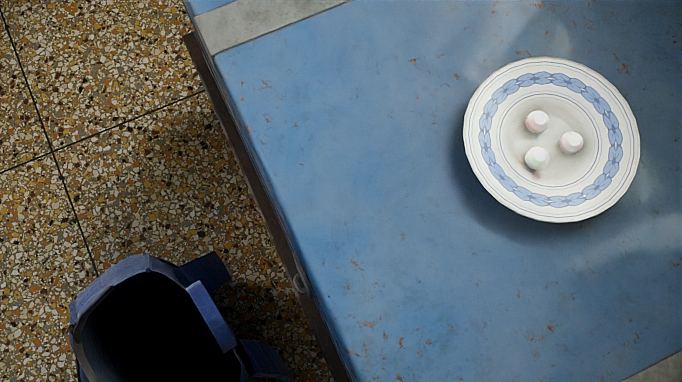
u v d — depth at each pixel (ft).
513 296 1.571
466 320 1.552
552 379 1.520
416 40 1.753
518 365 1.526
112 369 2.898
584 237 1.615
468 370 1.520
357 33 1.754
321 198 1.625
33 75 3.720
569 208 1.573
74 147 3.607
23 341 3.316
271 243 3.488
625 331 1.555
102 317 2.940
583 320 1.559
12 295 3.378
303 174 1.641
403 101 1.703
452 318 1.552
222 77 1.717
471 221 1.619
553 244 1.608
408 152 1.665
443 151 1.668
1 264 3.420
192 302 3.391
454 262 1.590
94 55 3.764
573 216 1.562
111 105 3.681
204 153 3.617
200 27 1.741
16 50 3.760
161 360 3.307
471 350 1.533
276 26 1.748
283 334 3.359
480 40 1.758
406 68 1.729
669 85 1.736
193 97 3.707
